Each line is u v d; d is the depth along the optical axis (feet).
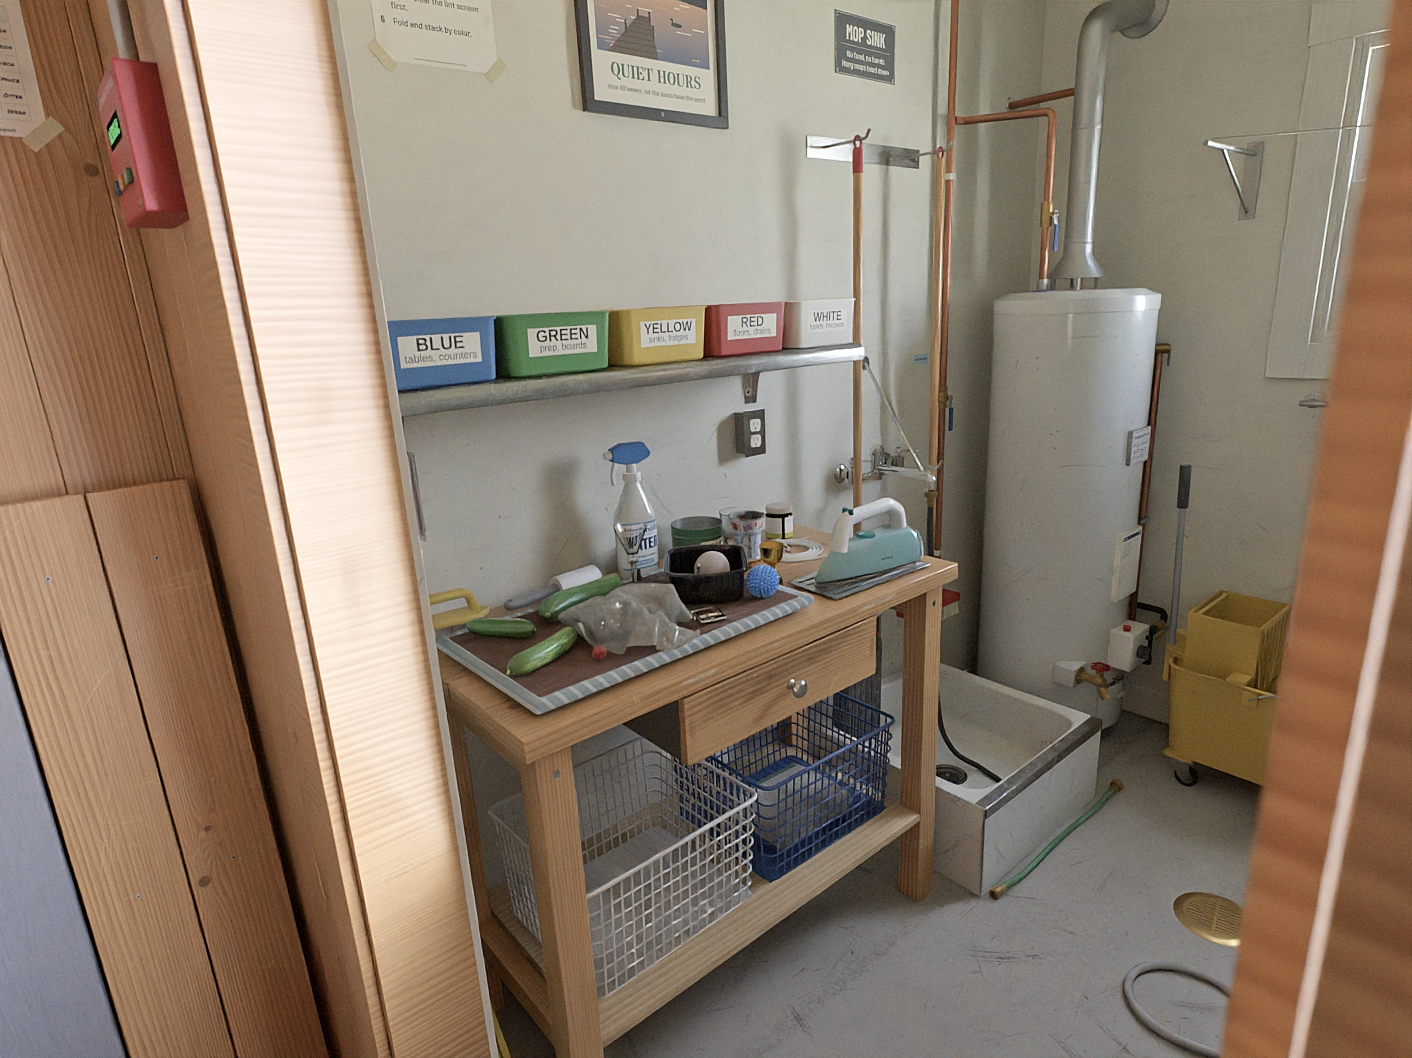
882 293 7.510
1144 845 7.053
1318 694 0.542
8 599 3.632
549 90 5.083
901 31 7.048
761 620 4.770
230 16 2.408
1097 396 7.408
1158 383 8.082
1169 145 7.794
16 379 3.693
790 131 6.431
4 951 3.710
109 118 2.829
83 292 3.791
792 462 7.131
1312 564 0.529
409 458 3.264
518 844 5.468
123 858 3.984
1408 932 0.486
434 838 3.341
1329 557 0.521
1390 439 0.485
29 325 3.688
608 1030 4.539
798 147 6.516
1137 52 7.832
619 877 4.583
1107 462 7.585
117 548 3.872
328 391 2.770
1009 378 7.819
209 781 4.196
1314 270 7.110
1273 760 0.572
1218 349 7.847
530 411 5.395
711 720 4.488
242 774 4.293
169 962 4.144
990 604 8.575
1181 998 5.536
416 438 4.932
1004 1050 5.218
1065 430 7.549
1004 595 8.344
